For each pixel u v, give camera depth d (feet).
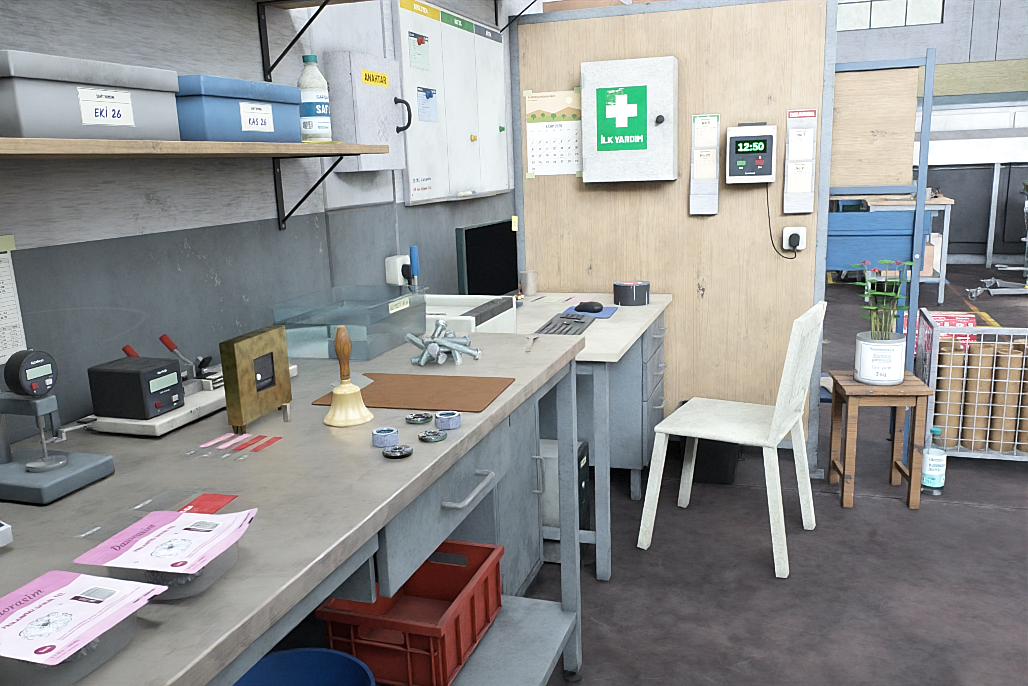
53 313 4.657
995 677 7.007
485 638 6.642
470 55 10.109
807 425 11.437
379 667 6.061
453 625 6.101
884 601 8.237
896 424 10.876
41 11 4.518
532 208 11.961
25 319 4.491
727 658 7.396
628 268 11.723
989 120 30.046
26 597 2.521
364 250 7.936
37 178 4.530
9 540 3.120
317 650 5.864
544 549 9.181
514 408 5.018
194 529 2.952
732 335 11.482
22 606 2.467
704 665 7.306
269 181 6.488
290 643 6.674
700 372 11.732
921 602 8.196
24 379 3.581
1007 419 11.014
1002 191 30.408
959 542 9.408
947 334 16.813
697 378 11.764
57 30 4.618
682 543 9.618
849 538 9.596
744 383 11.576
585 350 8.335
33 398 3.666
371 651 6.052
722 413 9.556
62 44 4.652
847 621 7.910
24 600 2.505
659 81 10.605
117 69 4.052
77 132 3.864
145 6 5.219
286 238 6.729
